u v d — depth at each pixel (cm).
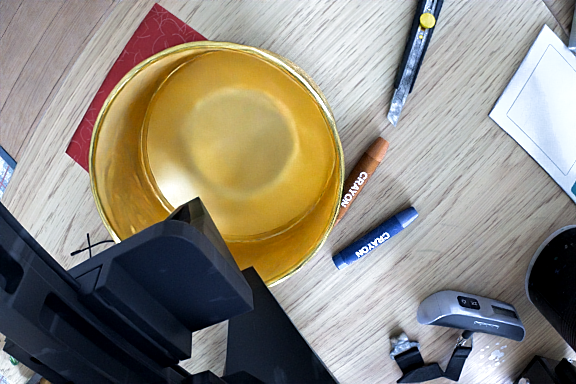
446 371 34.5
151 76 21.1
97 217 32.2
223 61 26.1
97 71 28.0
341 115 28.8
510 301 33.9
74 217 32.3
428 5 25.5
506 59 26.7
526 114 27.8
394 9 26.0
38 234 33.0
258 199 30.6
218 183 30.6
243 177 30.4
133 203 24.1
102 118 18.1
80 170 30.8
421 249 32.2
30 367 7.0
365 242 30.7
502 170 29.7
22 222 32.7
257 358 14.5
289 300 34.1
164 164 28.9
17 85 100.1
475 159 29.5
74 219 32.3
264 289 16.6
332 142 18.6
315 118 27.4
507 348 35.9
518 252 32.1
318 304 34.2
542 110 27.5
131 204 23.7
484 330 31.6
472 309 31.2
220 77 27.2
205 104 28.6
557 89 26.9
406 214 30.0
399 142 29.3
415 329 34.9
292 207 29.5
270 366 14.0
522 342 35.6
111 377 6.4
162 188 28.8
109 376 6.4
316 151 28.4
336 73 27.8
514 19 25.5
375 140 28.6
